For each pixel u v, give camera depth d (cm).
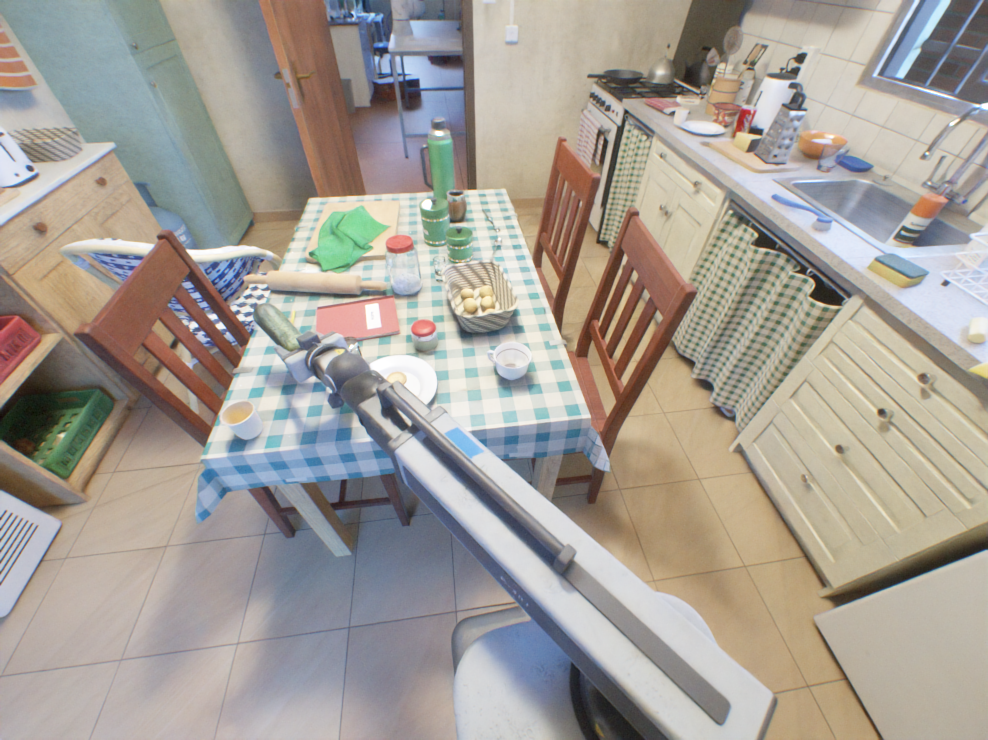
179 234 221.5
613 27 245.0
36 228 135.7
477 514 46.2
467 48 242.6
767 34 192.7
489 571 48.5
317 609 125.7
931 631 89.2
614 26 244.7
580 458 164.2
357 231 132.9
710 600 128.5
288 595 128.3
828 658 117.9
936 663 88.6
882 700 101.6
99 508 147.2
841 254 108.9
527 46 246.2
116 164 173.9
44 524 134.6
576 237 132.9
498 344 101.3
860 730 106.7
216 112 248.8
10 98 169.0
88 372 158.7
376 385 60.9
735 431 174.1
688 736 33.1
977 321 85.6
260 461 80.5
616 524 145.5
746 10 203.7
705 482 157.3
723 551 139.2
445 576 132.8
